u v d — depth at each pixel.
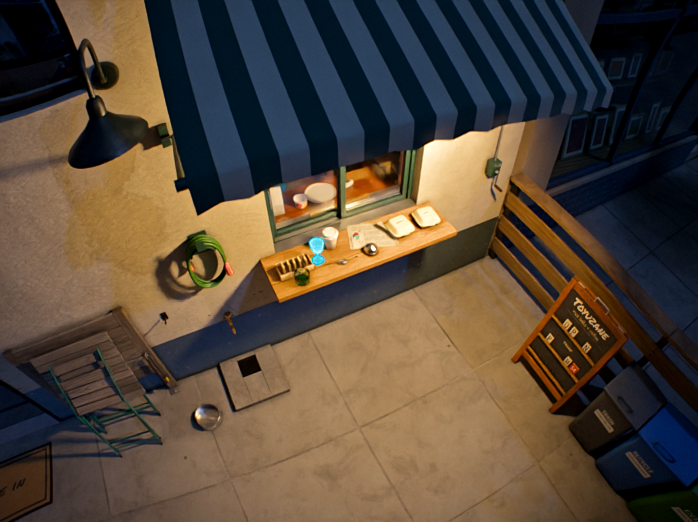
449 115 1.152
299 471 2.455
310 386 2.882
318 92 1.055
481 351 3.049
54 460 2.337
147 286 2.141
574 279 2.358
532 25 1.353
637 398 2.010
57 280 1.791
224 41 1.010
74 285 1.872
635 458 1.943
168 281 2.194
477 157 2.672
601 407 2.162
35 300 1.785
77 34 1.133
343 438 2.617
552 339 2.585
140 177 1.690
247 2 1.040
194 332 2.592
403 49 1.153
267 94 1.018
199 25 0.994
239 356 2.993
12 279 1.631
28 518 2.085
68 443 2.437
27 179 1.379
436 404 2.771
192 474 2.396
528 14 1.361
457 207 2.965
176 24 0.975
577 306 2.368
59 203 1.540
